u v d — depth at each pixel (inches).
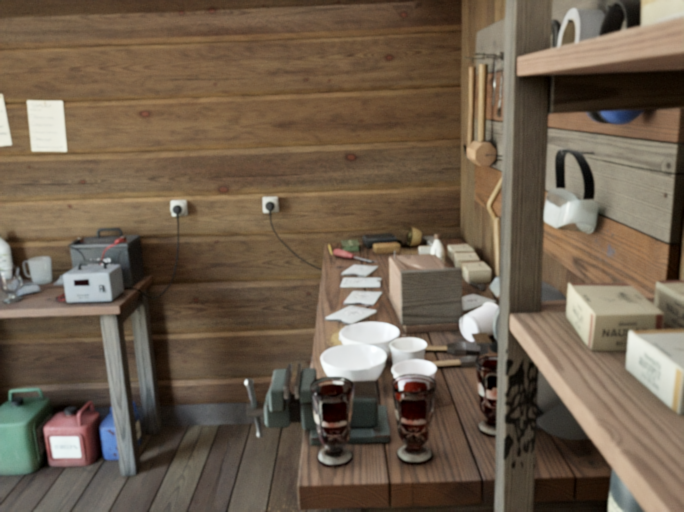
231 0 104.55
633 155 42.94
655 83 30.58
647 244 41.40
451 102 108.43
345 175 111.24
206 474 105.95
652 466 19.36
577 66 22.81
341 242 107.10
